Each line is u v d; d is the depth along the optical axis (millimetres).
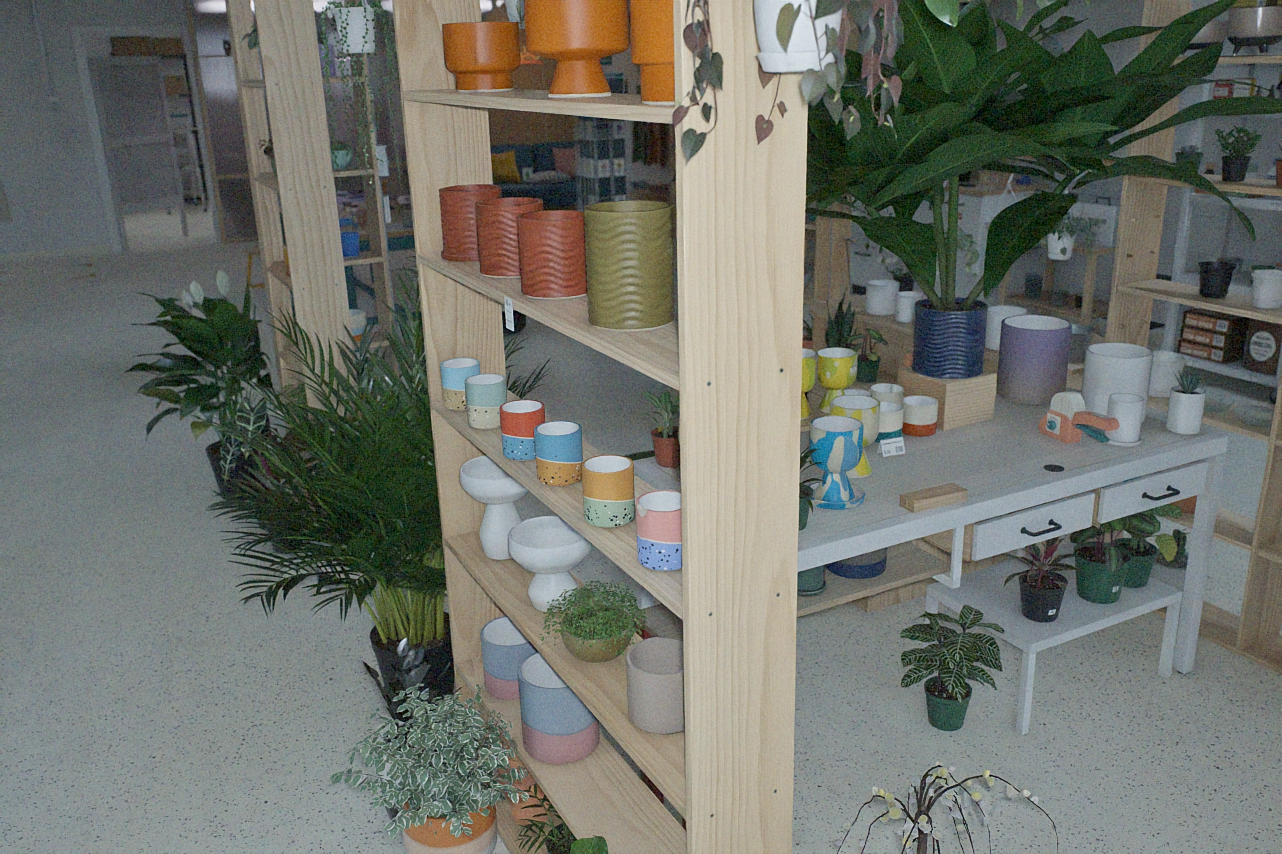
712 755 1653
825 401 3031
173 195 11722
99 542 4408
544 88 12629
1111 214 6480
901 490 2744
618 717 1924
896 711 3142
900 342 4150
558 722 2323
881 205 2945
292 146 3754
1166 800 2753
